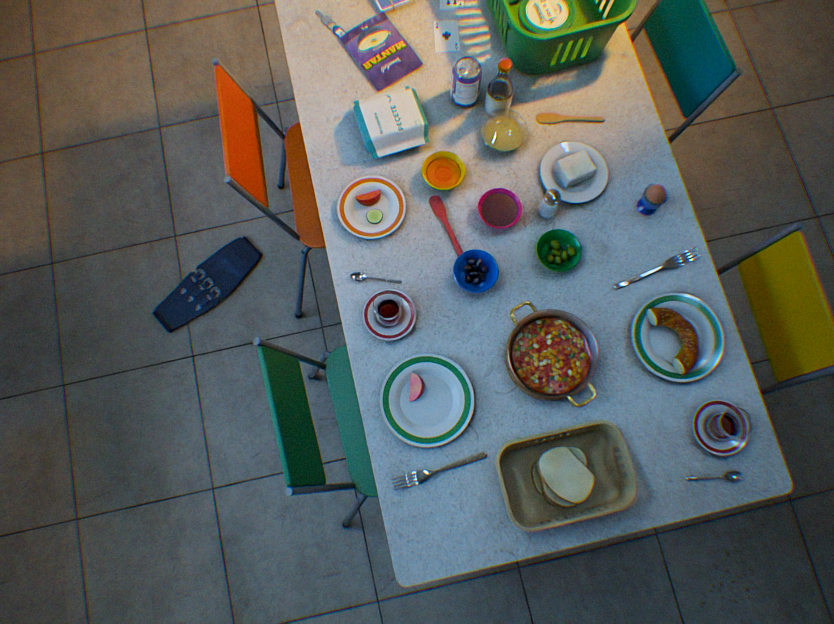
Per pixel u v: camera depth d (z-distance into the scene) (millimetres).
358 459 1691
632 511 1358
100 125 2462
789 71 2463
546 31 1520
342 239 1523
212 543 2076
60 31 2573
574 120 1583
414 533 1356
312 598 2030
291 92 2480
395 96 1543
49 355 2241
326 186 1557
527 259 1501
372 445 1403
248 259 2294
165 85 2500
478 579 2034
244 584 2044
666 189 1538
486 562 1339
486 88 1615
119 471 2138
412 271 1500
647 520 1353
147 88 2498
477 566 1338
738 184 2350
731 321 1455
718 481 1370
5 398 2206
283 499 2106
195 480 2127
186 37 2552
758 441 1389
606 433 1373
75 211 2375
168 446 2156
